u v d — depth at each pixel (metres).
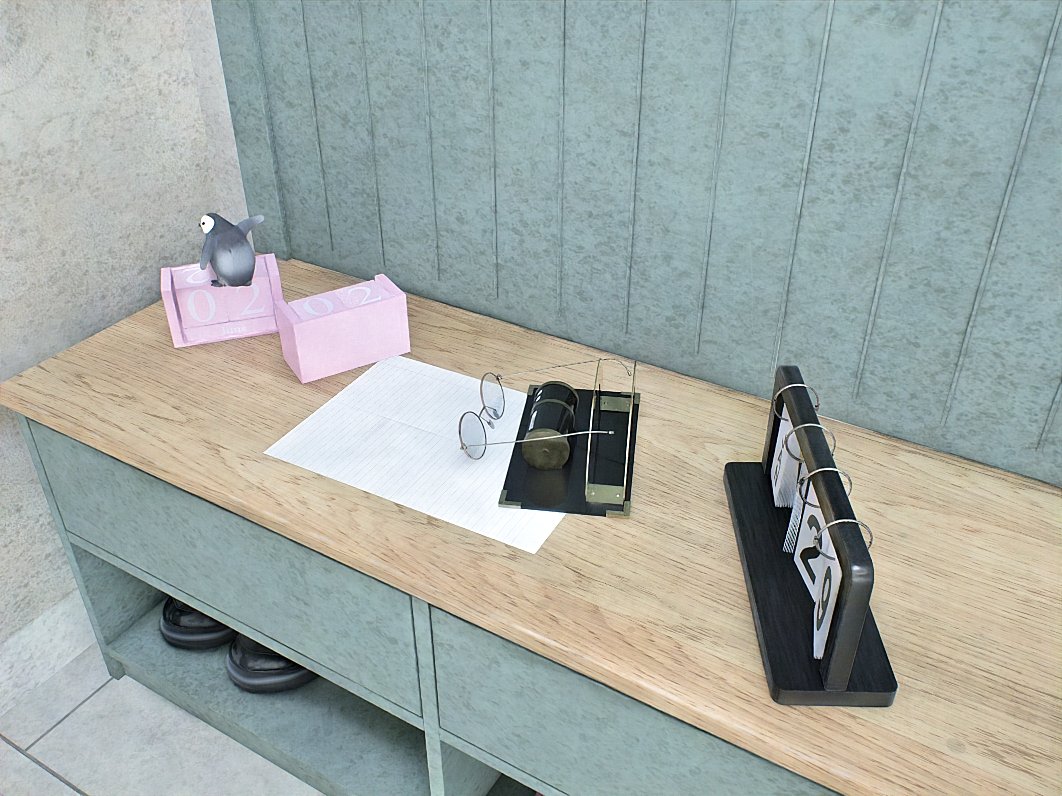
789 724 0.675
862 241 0.877
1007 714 0.681
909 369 0.913
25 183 1.090
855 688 0.680
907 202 0.840
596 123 0.961
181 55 1.220
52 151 1.107
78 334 1.206
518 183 1.045
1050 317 0.824
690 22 0.863
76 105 1.116
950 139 0.797
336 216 1.214
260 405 1.005
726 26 0.848
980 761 0.650
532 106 0.989
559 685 0.784
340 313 1.021
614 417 0.978
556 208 1.034
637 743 0.767
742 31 0.843
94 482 1.049
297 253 1.285
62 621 1.299
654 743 0.756
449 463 0.922
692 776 0.751
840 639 0.650
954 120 0.789
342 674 0.965
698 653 0.728
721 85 0.876
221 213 1.349
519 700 0.824
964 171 0.803
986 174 0.796
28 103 1.066
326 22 1.076
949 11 0.753
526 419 0.976
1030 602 0.770
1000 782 0.636
